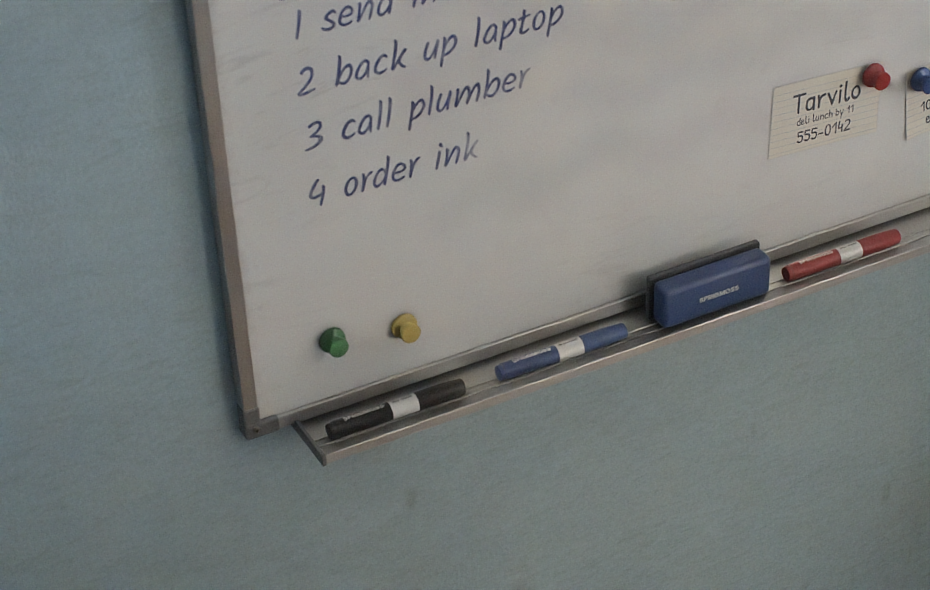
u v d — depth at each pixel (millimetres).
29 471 1844
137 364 1842
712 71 1962
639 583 2277
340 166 1823
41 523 1877
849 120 2071
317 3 1735
